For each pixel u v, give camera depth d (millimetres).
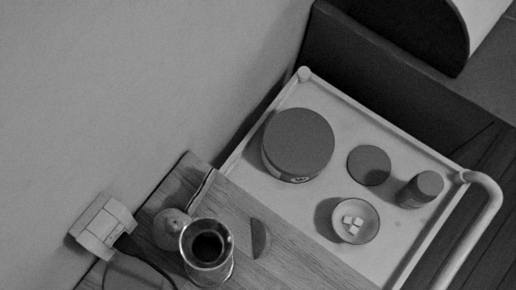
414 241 1137
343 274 881
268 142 1120
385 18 1009
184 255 684
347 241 1092
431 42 986
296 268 884
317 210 1156
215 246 894
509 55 1042
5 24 364
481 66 1037
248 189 1170
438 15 924
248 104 1153
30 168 511
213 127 1014
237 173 1180
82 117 535
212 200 916
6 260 596
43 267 706
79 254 799
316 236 1140
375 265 1124
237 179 1176
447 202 1156
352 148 1195
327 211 1155
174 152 891
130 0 478
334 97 1224
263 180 1175
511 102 1017
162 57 611
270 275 881
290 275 881
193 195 865
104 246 732
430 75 1033
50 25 404
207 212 911
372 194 1165
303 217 1152
